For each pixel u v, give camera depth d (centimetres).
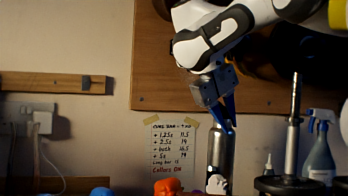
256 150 193.8
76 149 176.3
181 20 152.1
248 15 128.4
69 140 175.5
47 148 173.8
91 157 177.9
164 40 179.7
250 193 194.4
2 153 170.1
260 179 154.7
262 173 195.1
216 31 134.4
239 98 188.6
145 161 182.8
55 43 172.1
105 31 176.1
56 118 173.9
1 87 166.9
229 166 173.3
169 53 180.5
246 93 189.1
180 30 153.7
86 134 176.9
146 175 183.2
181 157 186.1
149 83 179.4
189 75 183.0
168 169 185.2
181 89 182.6
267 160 195.3
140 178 182.9
